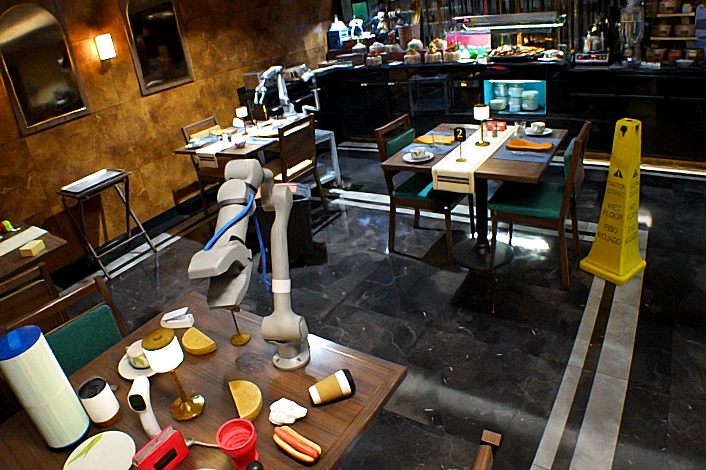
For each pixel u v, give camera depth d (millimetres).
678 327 2091
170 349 1042
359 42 5649
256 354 1324
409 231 3496
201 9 4382
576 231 2769
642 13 3712
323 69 5480
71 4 3351
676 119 3667
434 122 5161
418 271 2980
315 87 3831
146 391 1050
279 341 1259
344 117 5866
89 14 3489
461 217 3571
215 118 4327
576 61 4134
